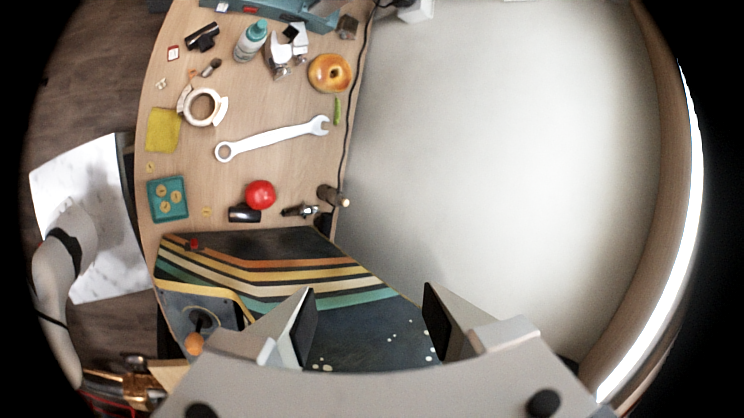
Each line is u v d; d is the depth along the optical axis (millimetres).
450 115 364
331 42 435
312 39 406
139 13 373
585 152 187
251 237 413
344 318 254
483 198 324
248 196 384
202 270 266
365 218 545
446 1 325
